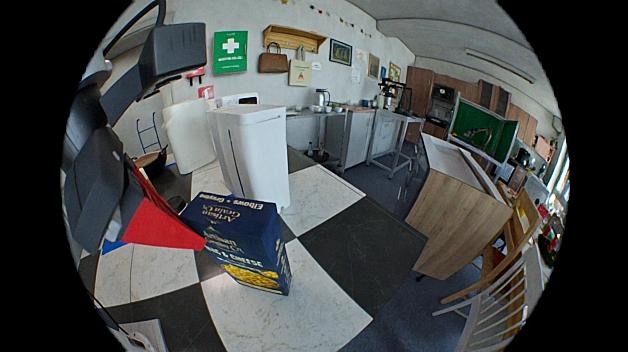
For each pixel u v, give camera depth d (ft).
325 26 4.040
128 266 0.478
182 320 0.413
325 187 1.691
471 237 1.529
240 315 0.584
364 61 6.133
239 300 0.665
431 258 2.188
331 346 0.478
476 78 5.354
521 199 0.962
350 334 0.536
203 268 0.785
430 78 7.726
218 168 1.948
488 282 1.077
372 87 7.493
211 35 2.287
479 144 6.296
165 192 1.397
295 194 1.568
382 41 6.013
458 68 6.260
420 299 2.304
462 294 1.561
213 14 1.849
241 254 0.427
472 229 1.491
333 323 0.602
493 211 1.167
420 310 2.064
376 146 7.736
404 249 1.018
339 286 0.809
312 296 0.750
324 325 0.592
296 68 4.382
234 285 0.743
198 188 1.537
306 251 1.031
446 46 4.608
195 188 1.532
